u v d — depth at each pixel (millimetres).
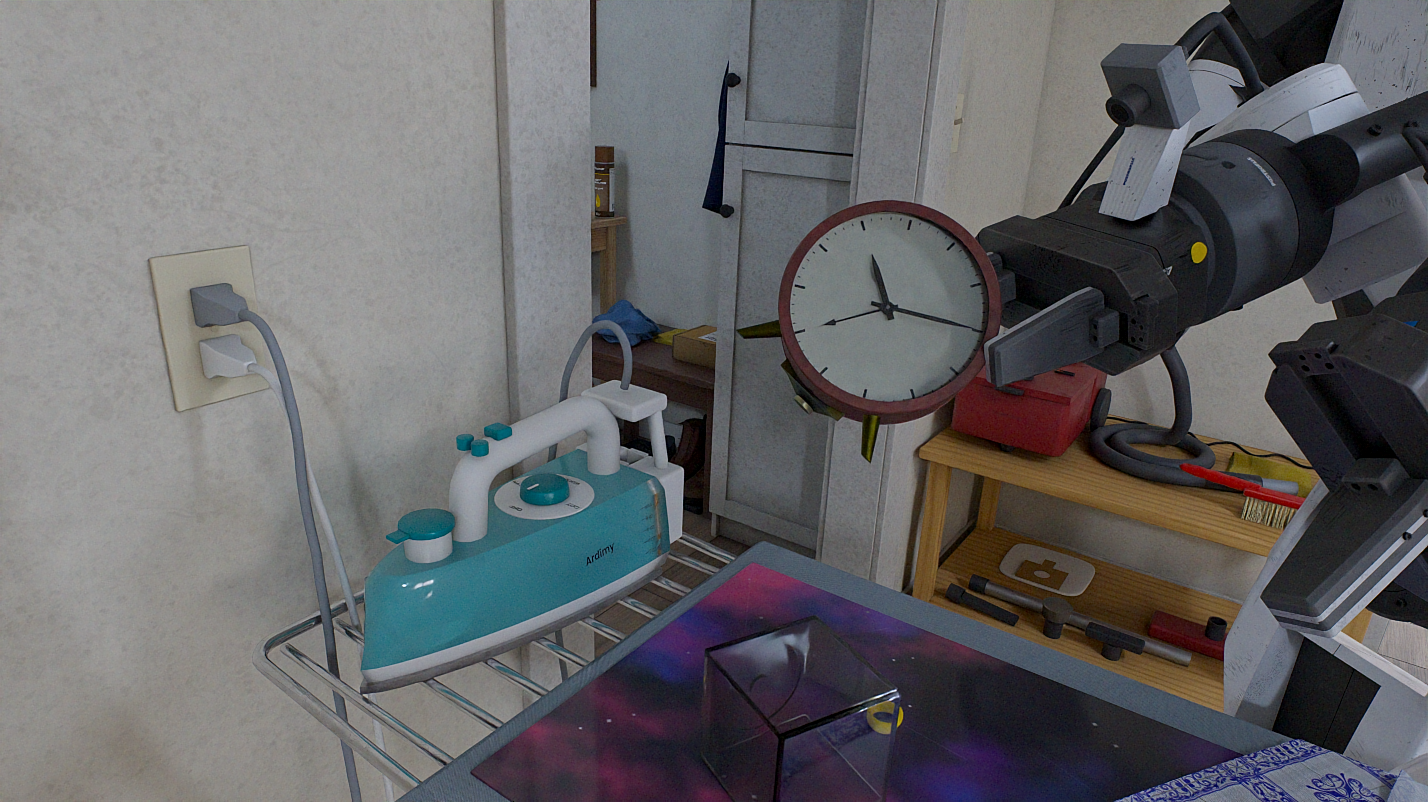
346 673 821
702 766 507
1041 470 1880
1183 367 1877
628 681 575
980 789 498
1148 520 1717
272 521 722
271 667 579
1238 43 431
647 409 704
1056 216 456
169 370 623
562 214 887
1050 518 2419
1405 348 270
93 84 546
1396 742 598
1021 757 523
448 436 856
